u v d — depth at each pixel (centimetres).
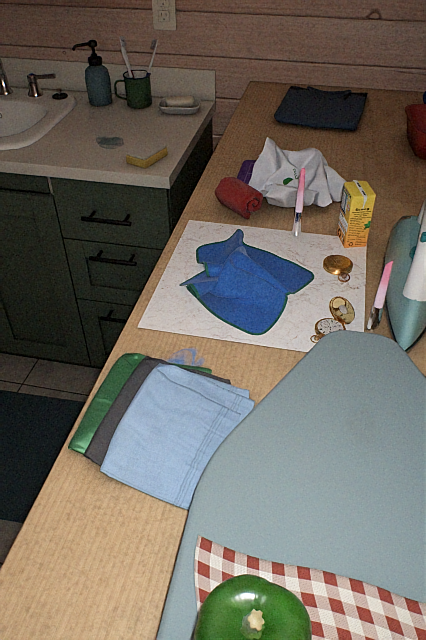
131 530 59.7
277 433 58.8
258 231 103.8
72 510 61.5
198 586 46.9
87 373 202.3
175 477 63.4
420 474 54.9
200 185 118.0
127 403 70.3
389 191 115.2
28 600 54.3
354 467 55.6
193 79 169.9
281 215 108.4
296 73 163.9
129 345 81.3
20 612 53.5
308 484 54.2
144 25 164.5
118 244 154.3
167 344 81.4
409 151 129.4
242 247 93.0
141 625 52.5
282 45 159.7
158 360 75.8
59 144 149.8
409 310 78.1
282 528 50.8
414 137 125.0
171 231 149.3
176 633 44.2
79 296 170.4
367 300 88.5
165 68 169.6
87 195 145.4
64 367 204.7
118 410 69.3
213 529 50.8
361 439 58.2
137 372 73.7
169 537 59.1
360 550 49.2
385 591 46.2
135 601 54.2
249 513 52.0
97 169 138.4
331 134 137.1
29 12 169.4
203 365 78.1
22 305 180.0
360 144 132.6
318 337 80.6
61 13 167.5
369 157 127.3
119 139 151.7
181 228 105.2
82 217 145.4
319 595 46.2
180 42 165.4
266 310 86.2
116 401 70.3
